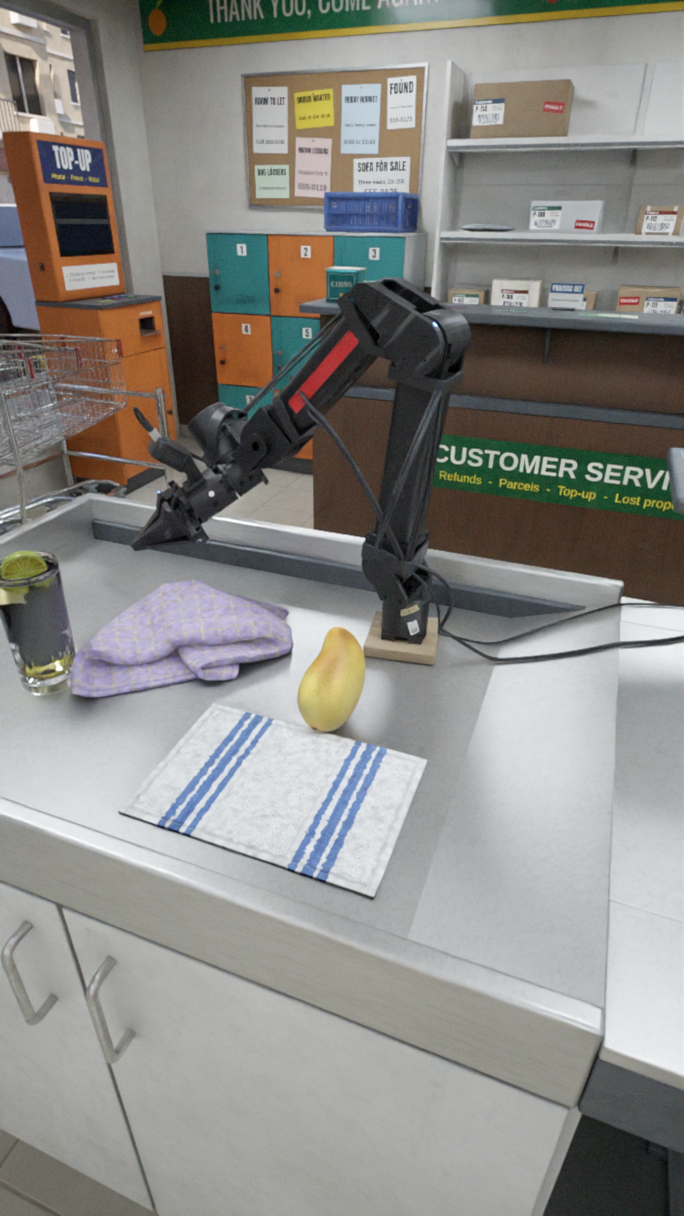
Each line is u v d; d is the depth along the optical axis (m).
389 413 2.056
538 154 3.113
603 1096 0.439
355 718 0.765
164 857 0.521
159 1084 0.705
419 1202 0.614
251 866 0.588
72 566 1.089
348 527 2.296
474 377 1.944
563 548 2.059
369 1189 0.640
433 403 0.682
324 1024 0.526
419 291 0.722
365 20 3.142
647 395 1.806
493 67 3.060
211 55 3.446
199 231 3.892
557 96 2.798
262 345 3.636
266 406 0.822
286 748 0.714
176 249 3.991
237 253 3.452
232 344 3.696
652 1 2.769
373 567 0.821
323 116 3.382
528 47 2.984
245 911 0.489
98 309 3.101
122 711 0.771
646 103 2.883
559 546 2.061
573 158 3.073
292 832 0.616
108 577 1.057
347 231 3.275
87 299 3.302
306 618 0.955
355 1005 0.495
